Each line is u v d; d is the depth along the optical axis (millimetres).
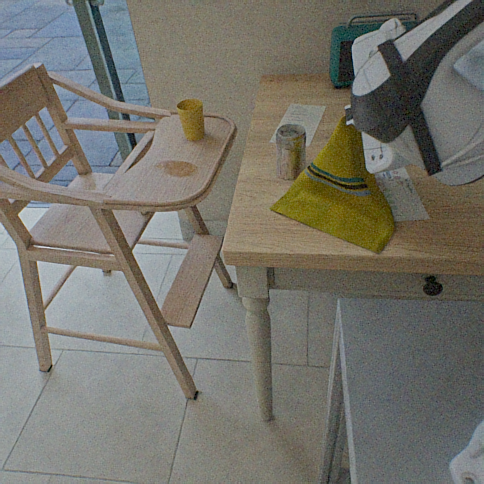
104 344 1567
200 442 1284
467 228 781
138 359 1509
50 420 1371
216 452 1260
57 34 4368
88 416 1371
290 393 1375
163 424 1333
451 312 610
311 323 1564
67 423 1359
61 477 1244
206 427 1316
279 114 1160
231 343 1527
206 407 1362
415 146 439
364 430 500
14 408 1411
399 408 516
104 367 1497
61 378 1478
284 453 1244
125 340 1294
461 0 384
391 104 405
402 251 751
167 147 1075
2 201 1062
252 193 908
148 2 1293
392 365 557
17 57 3941
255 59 1366
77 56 3852
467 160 436
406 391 530
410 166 936
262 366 1086
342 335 595
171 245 1597
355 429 501
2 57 3965
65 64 3725
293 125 902
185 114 1035
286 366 1445
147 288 1143
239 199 896
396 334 590
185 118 1044
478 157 433
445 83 401
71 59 3806
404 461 473
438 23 391
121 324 1627
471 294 835
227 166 1654
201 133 1084
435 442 485
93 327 1627
